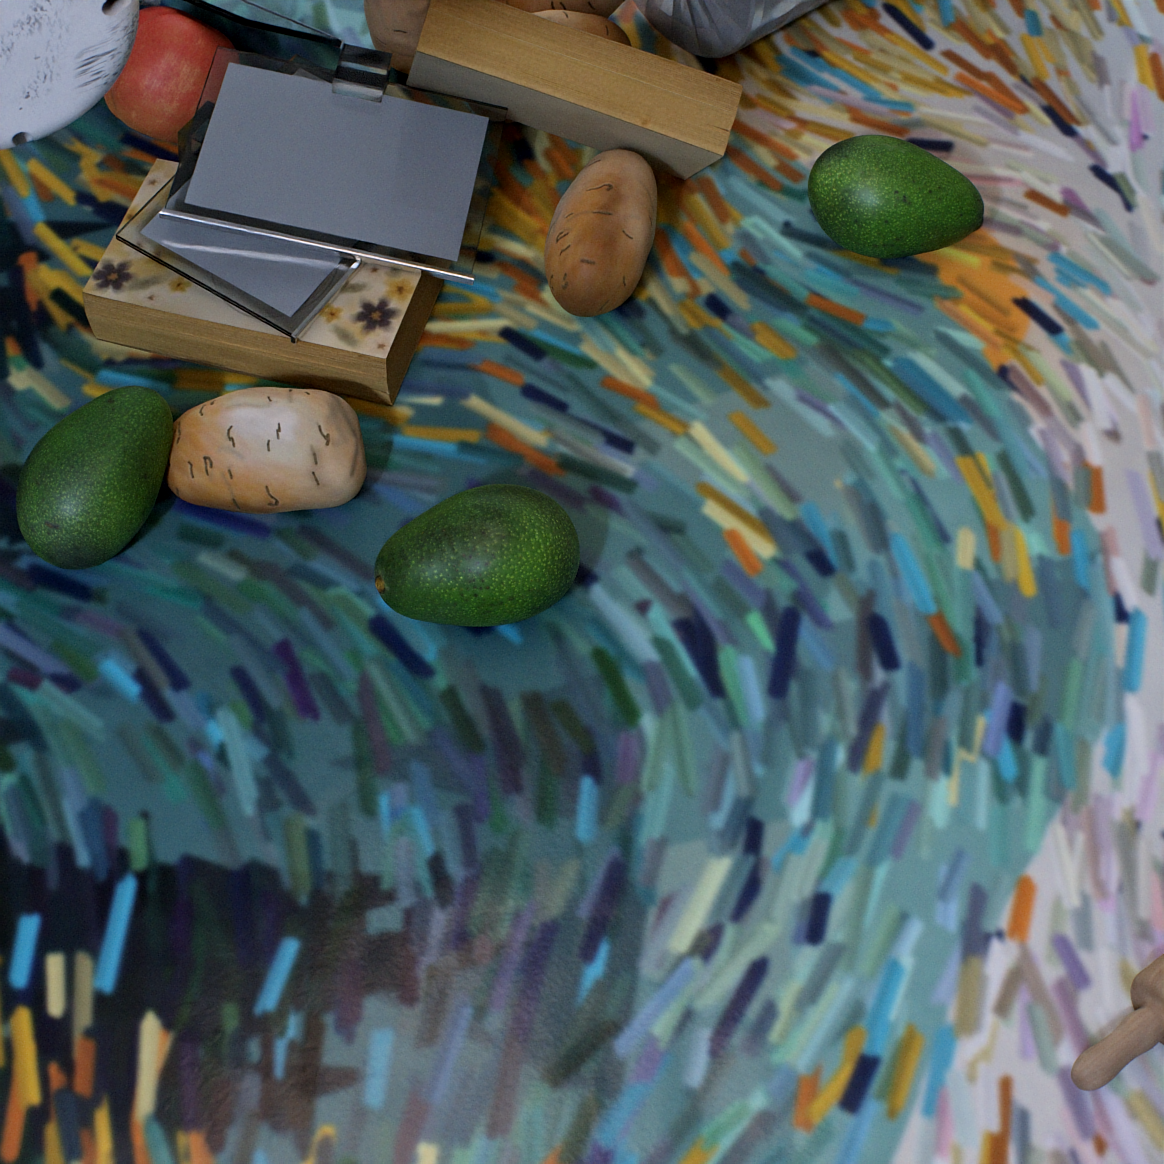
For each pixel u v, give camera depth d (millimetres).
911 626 987
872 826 923
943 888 905
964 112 1204
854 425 1061
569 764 943
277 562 1010
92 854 915
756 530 1021
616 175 1082
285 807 930
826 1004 872
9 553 1014
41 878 908
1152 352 1092
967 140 1189
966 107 1207
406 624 989
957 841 918
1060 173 1174
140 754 946
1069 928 892
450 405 1069
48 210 1155
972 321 1104
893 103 1208
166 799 932
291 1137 837
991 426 1061
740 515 1027
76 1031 864
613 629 987
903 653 978
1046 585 1001
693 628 987
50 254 1135
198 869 911
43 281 1122
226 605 995
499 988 878
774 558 1011
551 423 1062
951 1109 843
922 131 1193
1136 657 976
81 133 1193
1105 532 1020
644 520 1025
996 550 1014
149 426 981
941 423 1062
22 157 1182
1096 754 944
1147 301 1114
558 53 1045
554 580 950
